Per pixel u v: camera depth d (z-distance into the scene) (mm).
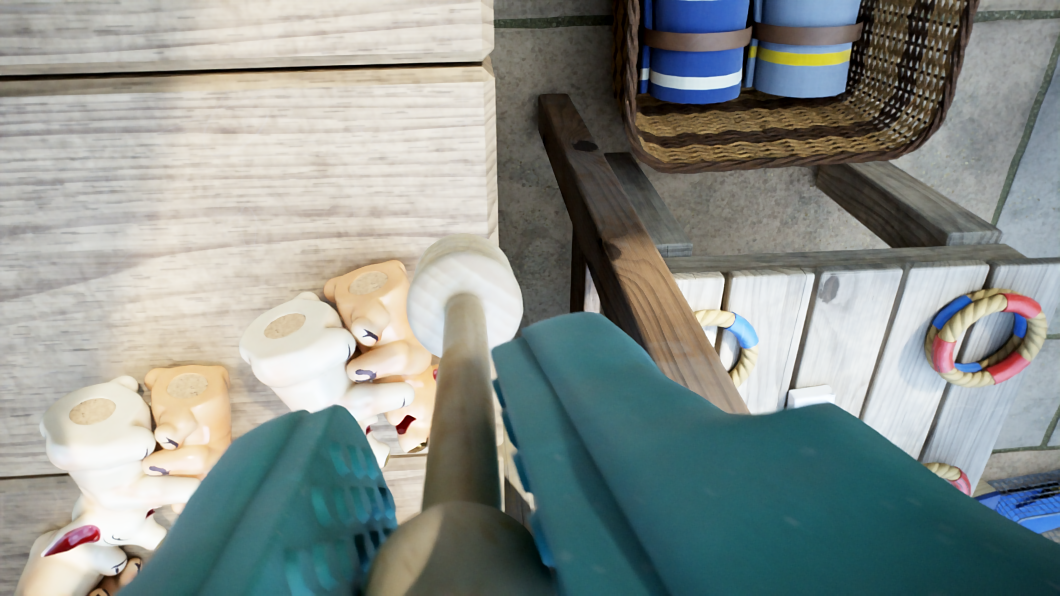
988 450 877
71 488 299
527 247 1156
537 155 1078
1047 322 781
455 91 227
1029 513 1517
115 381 255
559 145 826
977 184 1163
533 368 52
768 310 743
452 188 244
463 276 120
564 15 979
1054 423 1464
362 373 235
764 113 974
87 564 302
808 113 967
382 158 236
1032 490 1484
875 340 775
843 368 792
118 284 252
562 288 1200
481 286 120
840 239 1194
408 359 241
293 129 229
